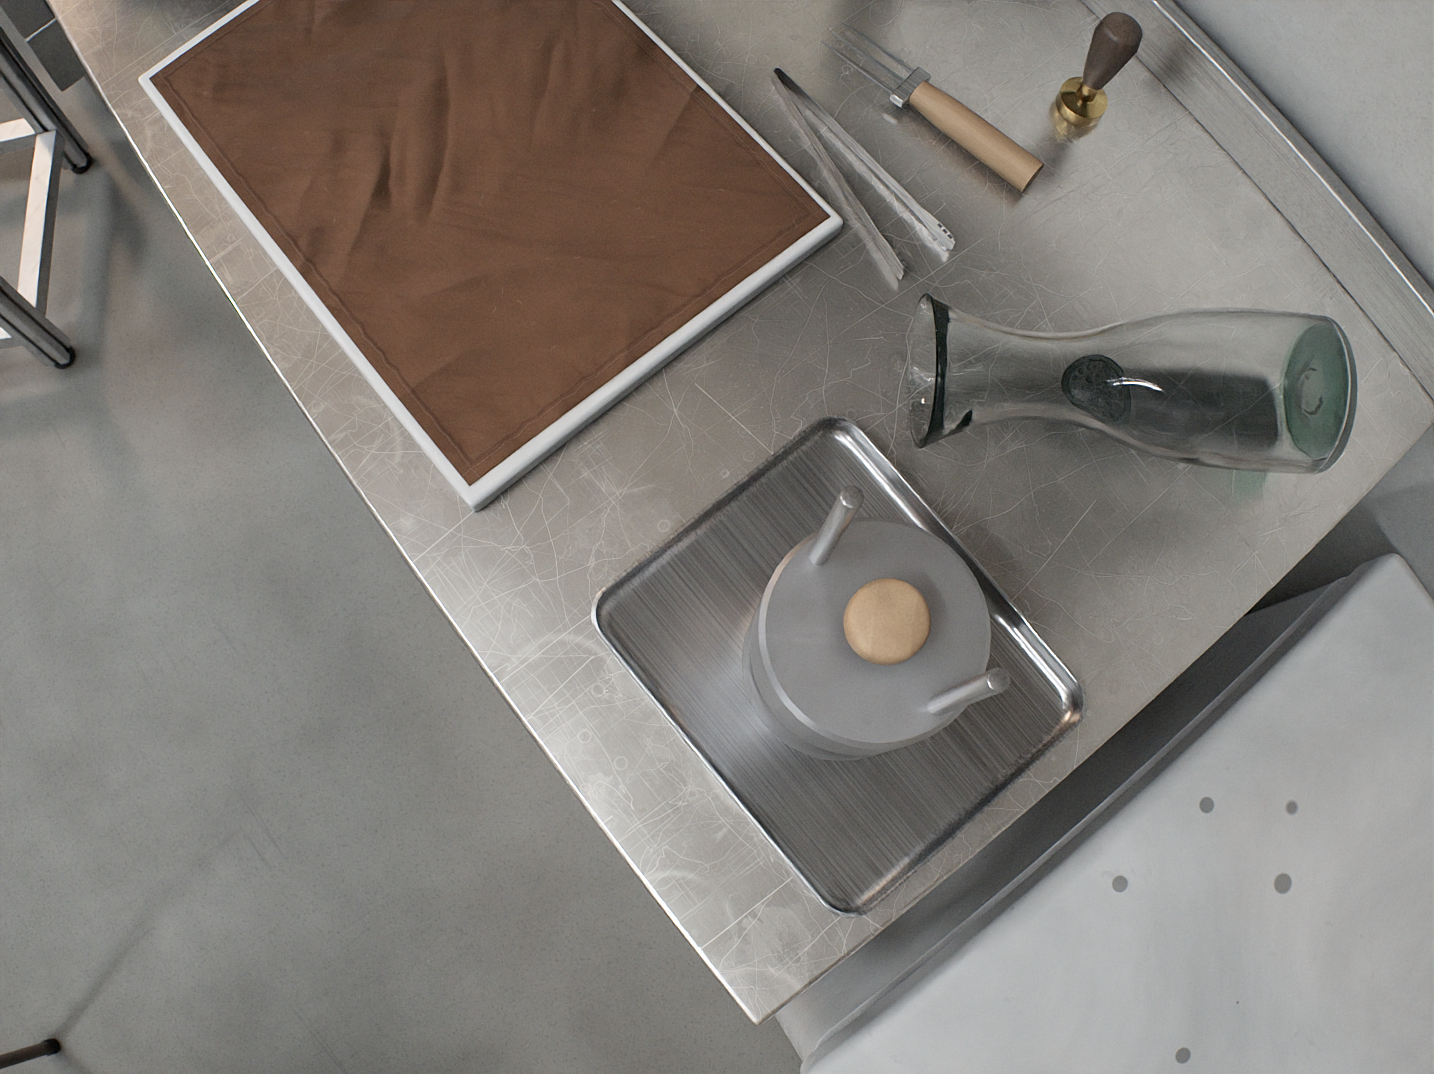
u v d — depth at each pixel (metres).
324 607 1.600
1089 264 0.781
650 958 1.509
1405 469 0.879
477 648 0.701
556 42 0.783
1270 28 0.724
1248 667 0.827
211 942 1.481
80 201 1.734
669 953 1.512
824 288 0.767
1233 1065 0.695
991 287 0.773
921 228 0.781
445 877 1.522
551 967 1.500
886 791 0.688
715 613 0.709
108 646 1.570
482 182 0.754
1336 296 0.788
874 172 0.790
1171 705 0.911
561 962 1.502
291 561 1.613
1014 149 0.773
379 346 0.724
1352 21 0.656
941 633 0.585
